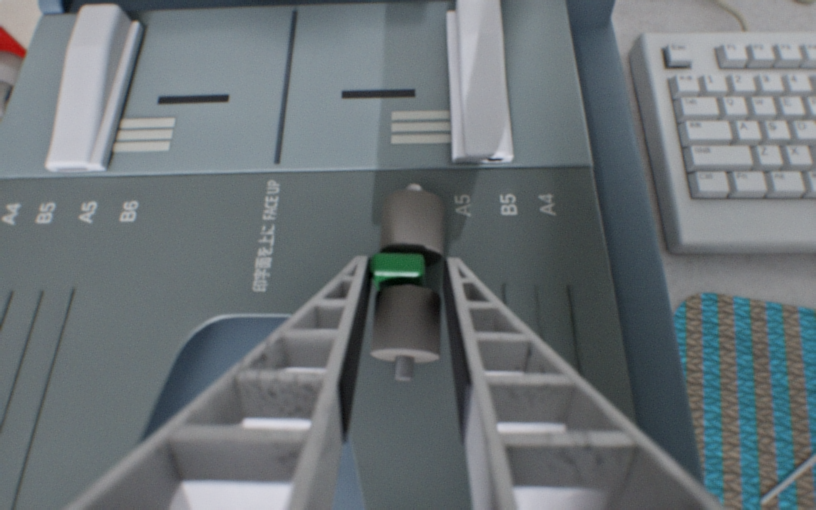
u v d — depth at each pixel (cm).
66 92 17.6
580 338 14.5
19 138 18.2
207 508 7.6
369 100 18.2
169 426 7.0
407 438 13.6
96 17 18.4
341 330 9.9
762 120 27.4
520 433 7.0
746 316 25.3
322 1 20.6
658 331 16.5
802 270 26.3
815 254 26.6
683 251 26.2
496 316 11.2
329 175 17.1
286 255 15.9
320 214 16.5
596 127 19.6
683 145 27.1
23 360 14.8
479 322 11.3
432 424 13.7
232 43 19.5
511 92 18.2
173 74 19.0
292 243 16.1
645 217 18.1
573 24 21.4
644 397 15.8
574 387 8.3
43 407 14.2
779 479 22.5
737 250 26.0
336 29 19.6
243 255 16.0
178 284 15.6
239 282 15.6
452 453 13.4
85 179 17.4
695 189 26.0
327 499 7.3
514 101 18.0
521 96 18.1
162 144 17.8
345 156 17.4
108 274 15.9
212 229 16.4
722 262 26.6
